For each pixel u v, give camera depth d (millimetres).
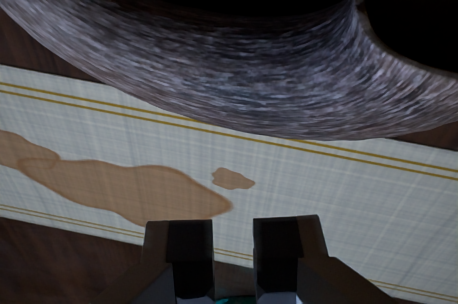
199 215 493
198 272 135
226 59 268
